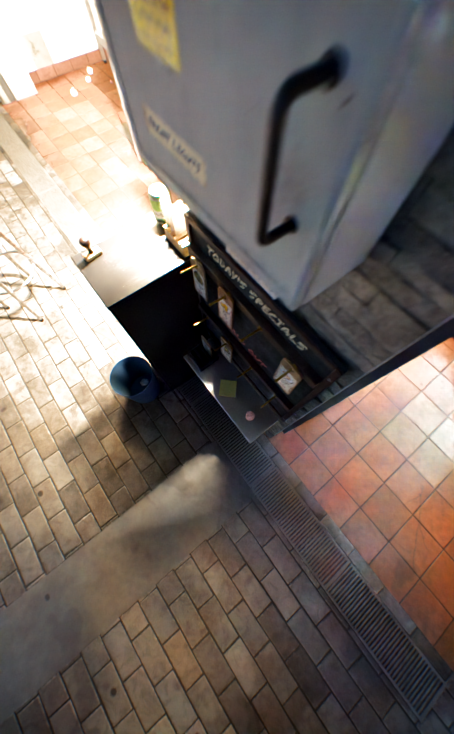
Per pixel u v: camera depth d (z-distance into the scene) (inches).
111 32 11.29
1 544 56.39
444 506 59.55
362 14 4.80
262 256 11.94
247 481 61.09
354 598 53.78
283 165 8.13
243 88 7.69
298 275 10.55
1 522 57.87
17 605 52.65
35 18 106.96
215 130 9.65
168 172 14.57
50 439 64.20
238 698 48.11
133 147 104.39
